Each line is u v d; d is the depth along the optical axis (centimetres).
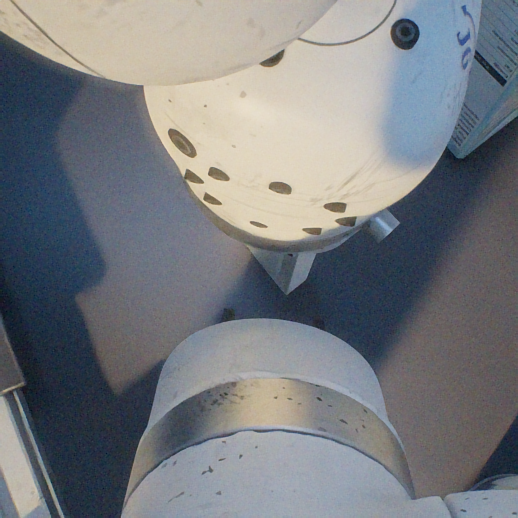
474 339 44.1
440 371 43.6
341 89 13.8
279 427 16.4
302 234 20.2
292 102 13.9
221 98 14.2
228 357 21.3
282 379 18.1
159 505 15.3
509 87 36.3
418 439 42.6
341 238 23.6
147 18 8.1
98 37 8.6
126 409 42.6
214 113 14.5
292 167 15.0
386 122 14.2
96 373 43.0
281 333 22.4
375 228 22.8
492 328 44.3
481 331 44.2
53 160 46.1
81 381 42.9
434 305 44.5
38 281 44.3
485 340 44.1
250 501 14.4
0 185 45.6
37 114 46.8
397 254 45.2
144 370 43.2
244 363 20.9
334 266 44.9
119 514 41.2
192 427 17.2
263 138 14.5
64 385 42.8
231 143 14.9
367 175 15.1
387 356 43.7
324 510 14.3
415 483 42.0
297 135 14.3
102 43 8.7
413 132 14.6
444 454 42.4
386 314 44.3
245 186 16.2
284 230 19.6
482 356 43.9
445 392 43.3
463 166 46.7
